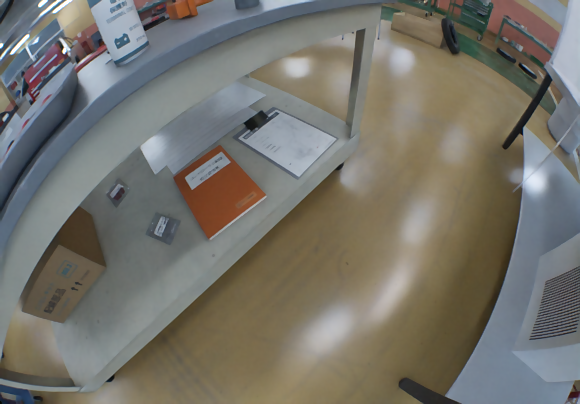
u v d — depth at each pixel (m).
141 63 0.154
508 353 0.319
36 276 0.291
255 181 0.678
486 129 1.113
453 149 1.018
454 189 0.887
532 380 0.218
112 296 0.488
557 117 0.985
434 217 0.824
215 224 0.593
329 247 0.796
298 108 0.857
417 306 0.651
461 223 0.797
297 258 0.782
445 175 0.931
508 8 2.288
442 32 1.694
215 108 0.899
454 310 0.618
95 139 0.172
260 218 0.611
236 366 0.583
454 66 1.622
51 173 0.137
